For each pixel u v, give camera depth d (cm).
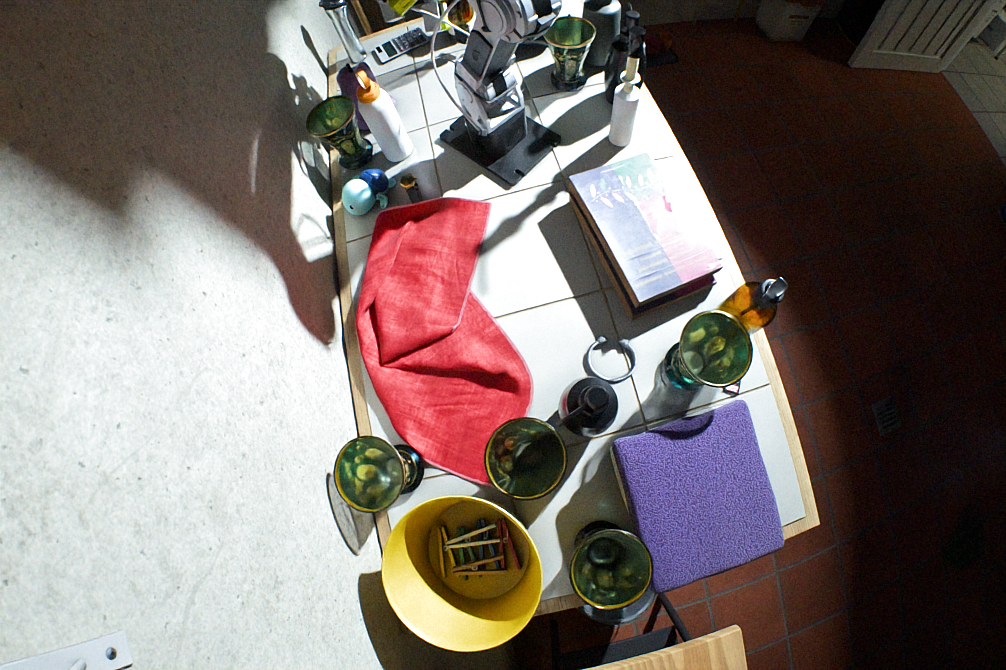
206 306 33.4
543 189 64.2
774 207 137.1
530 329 58.8
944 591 90.7
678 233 54.8
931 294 119.3
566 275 60.1
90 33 19.9
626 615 94.8
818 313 125.3
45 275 17.3
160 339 27.0
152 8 27.1
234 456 32.3
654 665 44.6
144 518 21.1
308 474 43.3
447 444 56.1
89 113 20.9
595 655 92.1
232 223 39.7
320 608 36.5
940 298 118.3
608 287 58.9
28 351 15.5
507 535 50.8
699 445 44.6
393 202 67.3
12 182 14.7
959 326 114.1
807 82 150.3
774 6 143.3
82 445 18.0
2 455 12.5
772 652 99.5
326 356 55.8
